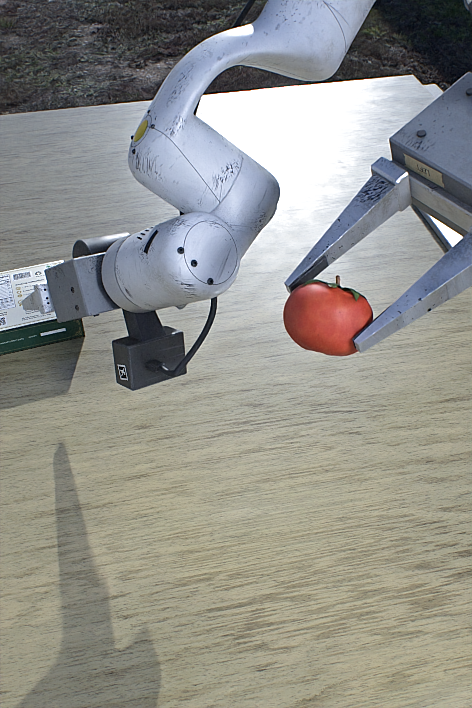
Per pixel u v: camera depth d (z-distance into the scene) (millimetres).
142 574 706
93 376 913
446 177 475
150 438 835
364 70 3665
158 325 748
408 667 634
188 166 626
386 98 1510
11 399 886
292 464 802
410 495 768
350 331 459
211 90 3500
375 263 1079
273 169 1297
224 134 1403
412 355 929
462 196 475
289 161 1318
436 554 716
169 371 713
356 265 1076
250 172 656
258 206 661
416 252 1098
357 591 688
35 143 1392
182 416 859
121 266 683
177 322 987
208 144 632
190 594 689
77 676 634
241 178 649
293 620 668
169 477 793
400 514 751
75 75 3710
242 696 618
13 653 650
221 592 690
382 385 890
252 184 656
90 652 650
